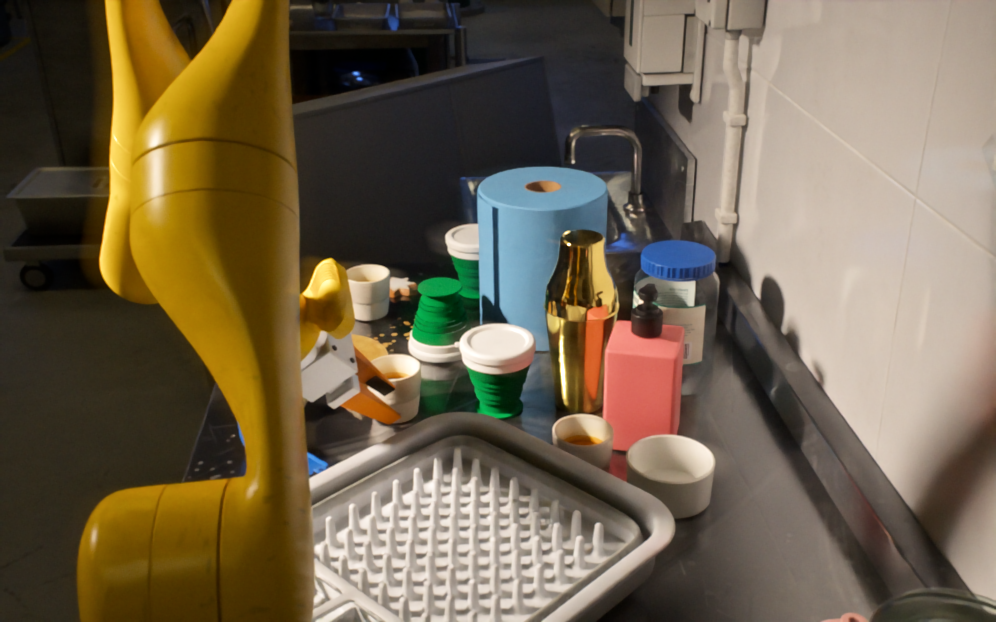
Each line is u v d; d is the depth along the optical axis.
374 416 1.112
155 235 0.594
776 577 1.027
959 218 0.922
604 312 1.225
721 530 1.090
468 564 0.980
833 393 1.217
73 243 3.721
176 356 3.339
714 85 1.642
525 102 3.274
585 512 1.040
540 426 1.267
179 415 3.024
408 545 0.961
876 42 1.071
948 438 0.961
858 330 1.139
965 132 0.908
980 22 0.882
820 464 1.166
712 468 1.106
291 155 0.644
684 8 1.655
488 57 7.049
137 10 0.732
